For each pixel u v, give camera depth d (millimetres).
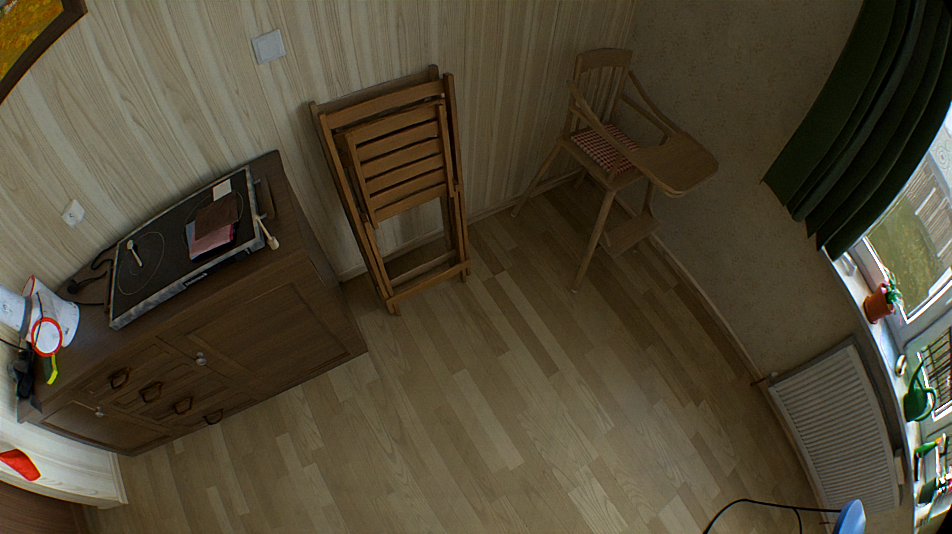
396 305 1469
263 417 1239
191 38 525
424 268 1512
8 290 252
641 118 1498
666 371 1390
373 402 1318
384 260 1664
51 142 375
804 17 508
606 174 1240
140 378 674
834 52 468
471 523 1061
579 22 1103
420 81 1005
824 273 839
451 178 1155
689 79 1140
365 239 1159
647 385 1359
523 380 1386
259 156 907
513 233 1800
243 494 1035
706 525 954
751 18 719
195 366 798
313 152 1015
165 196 777
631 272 1686
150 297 582
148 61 483
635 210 1827
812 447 876
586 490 1122
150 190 726
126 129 555
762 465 1062
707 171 1021
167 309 611
